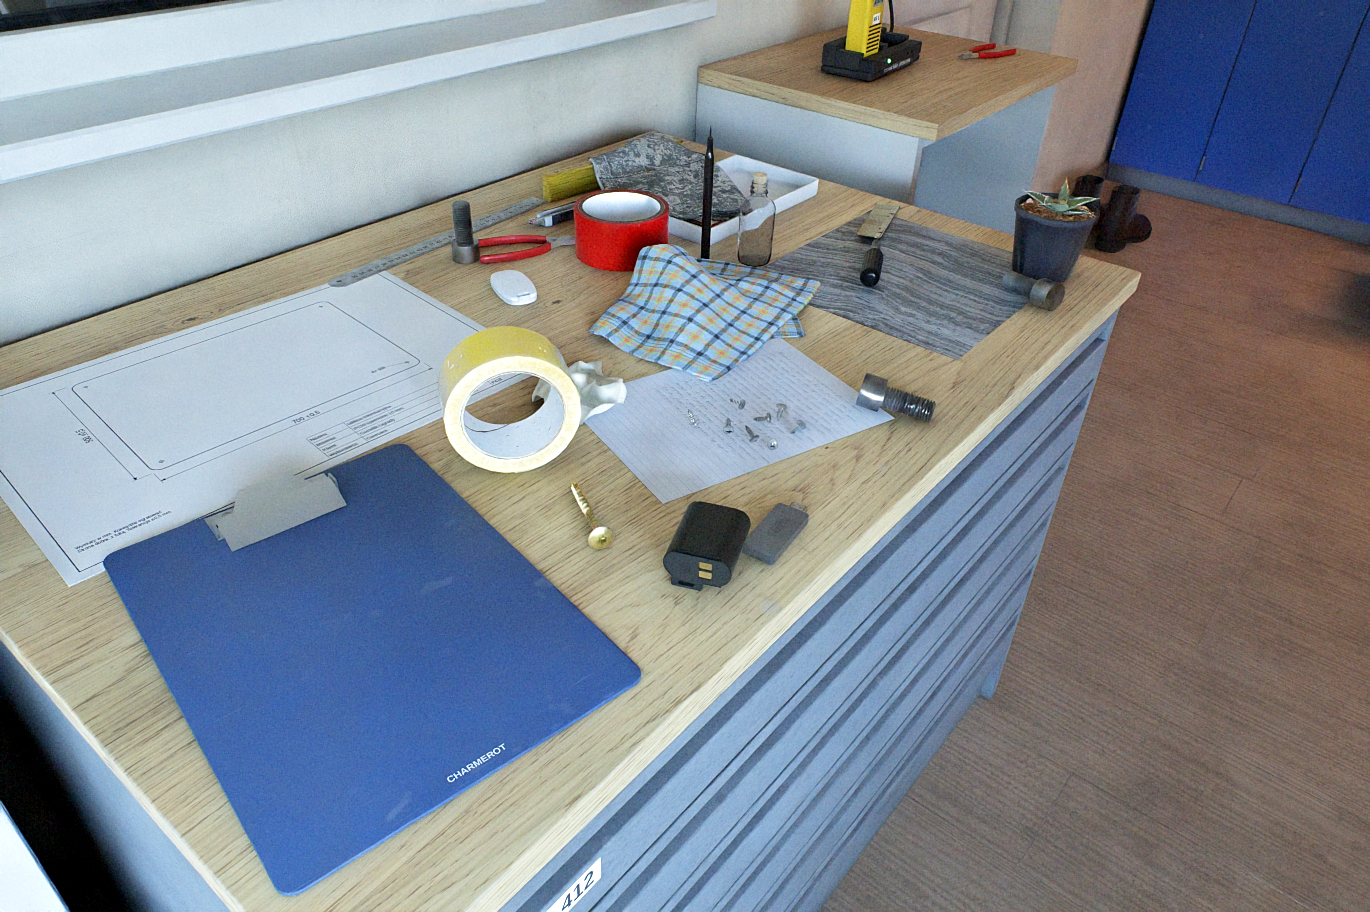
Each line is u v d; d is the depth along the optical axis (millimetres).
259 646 601
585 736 557
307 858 487
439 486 739
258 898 473
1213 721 1502
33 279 911
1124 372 2383
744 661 625
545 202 1227
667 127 1540
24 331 922
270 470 753
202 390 844
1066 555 1813
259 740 544
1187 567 1796
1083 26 2812
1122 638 1642
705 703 602
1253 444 2140
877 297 1035
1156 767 1428
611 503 734
